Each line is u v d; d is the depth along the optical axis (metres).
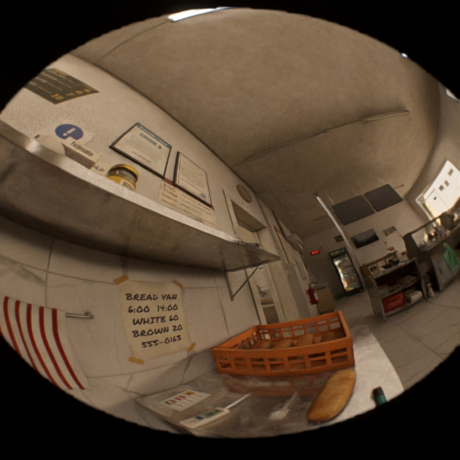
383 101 0.899
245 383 0.201
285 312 1.469
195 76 0.802
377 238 4.252
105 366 0.116
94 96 0.364
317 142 1.796
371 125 1.401
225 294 0.661
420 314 0.660
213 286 0.627
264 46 0.457
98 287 0.260
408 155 1.945
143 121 0.743
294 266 2.591
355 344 0.270
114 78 0.514
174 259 0.447
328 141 1.777
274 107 1.266
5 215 0.090
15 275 0.087
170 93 0.939
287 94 1.091
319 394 0.071
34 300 0.102
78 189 0.136
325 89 0.965
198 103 1.127
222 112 1.281
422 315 0.611
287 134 1.653
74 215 0.175
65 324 0.112
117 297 0.286
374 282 1.422
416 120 0.978
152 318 0.325
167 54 0.454
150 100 0.954
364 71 0.502
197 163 1.185
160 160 0.727
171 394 0.123
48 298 0.136
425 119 0.832
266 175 2.358
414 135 1.353
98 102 0.399
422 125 1.019
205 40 0.348
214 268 0.653
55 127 0.211
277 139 1.723
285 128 1.562
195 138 1.511
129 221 0.225
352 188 3.042
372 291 1.530
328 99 1.104
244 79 0.901
